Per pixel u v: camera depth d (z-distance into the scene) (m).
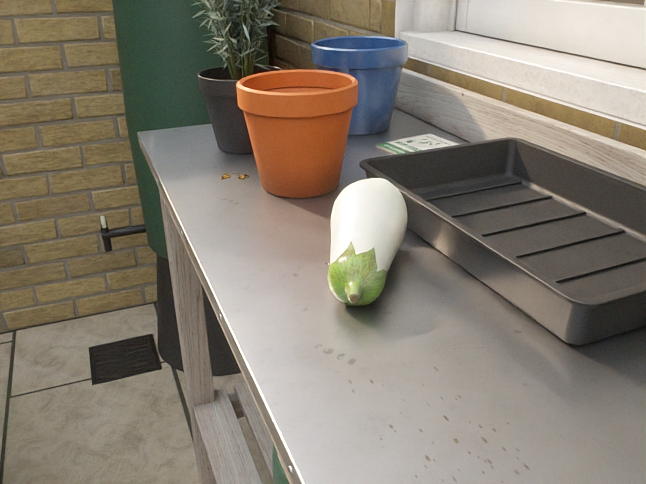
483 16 1.133
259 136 0.748
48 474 1.498
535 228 0.683
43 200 1.929
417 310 0.539
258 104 0.716
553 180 0.766
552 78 0.857
